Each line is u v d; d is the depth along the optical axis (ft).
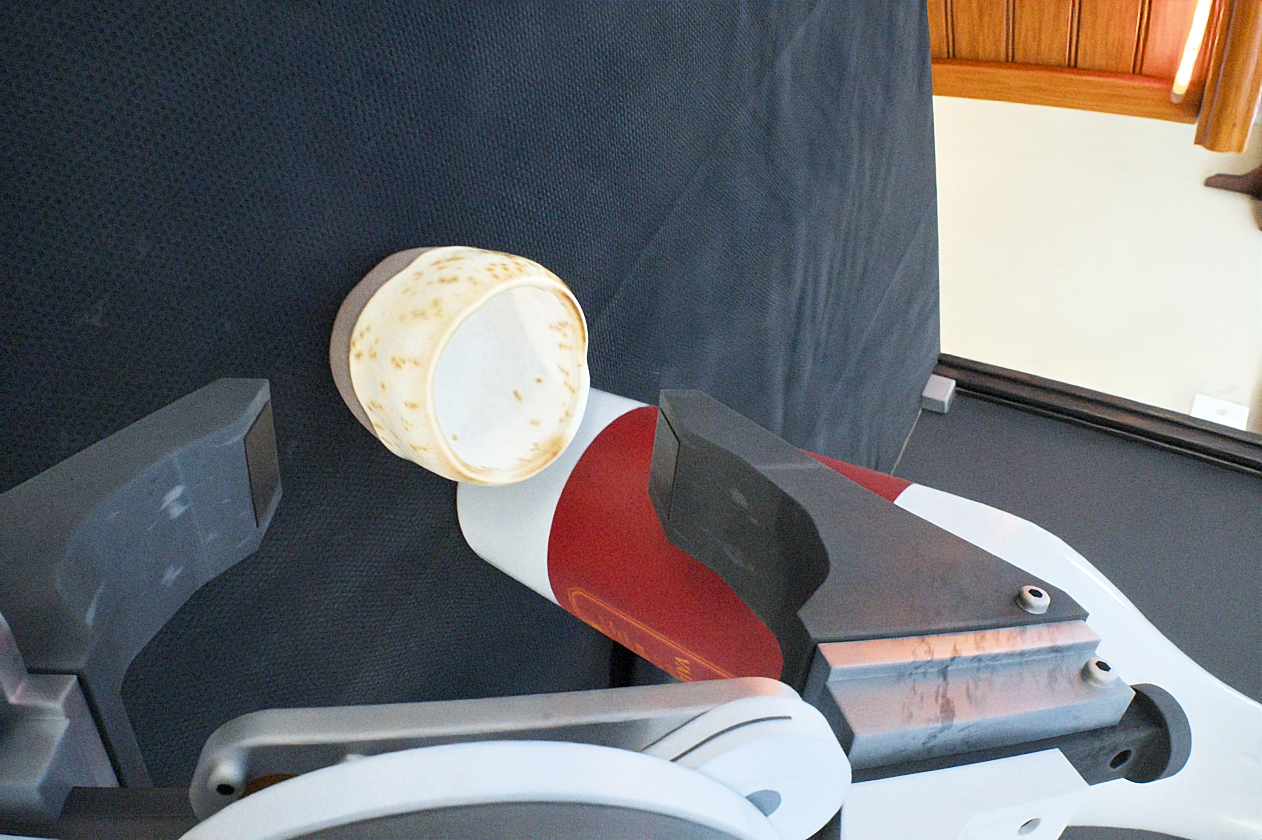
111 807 0.193
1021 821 0.242
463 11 0.611
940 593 0.304
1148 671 0.479
